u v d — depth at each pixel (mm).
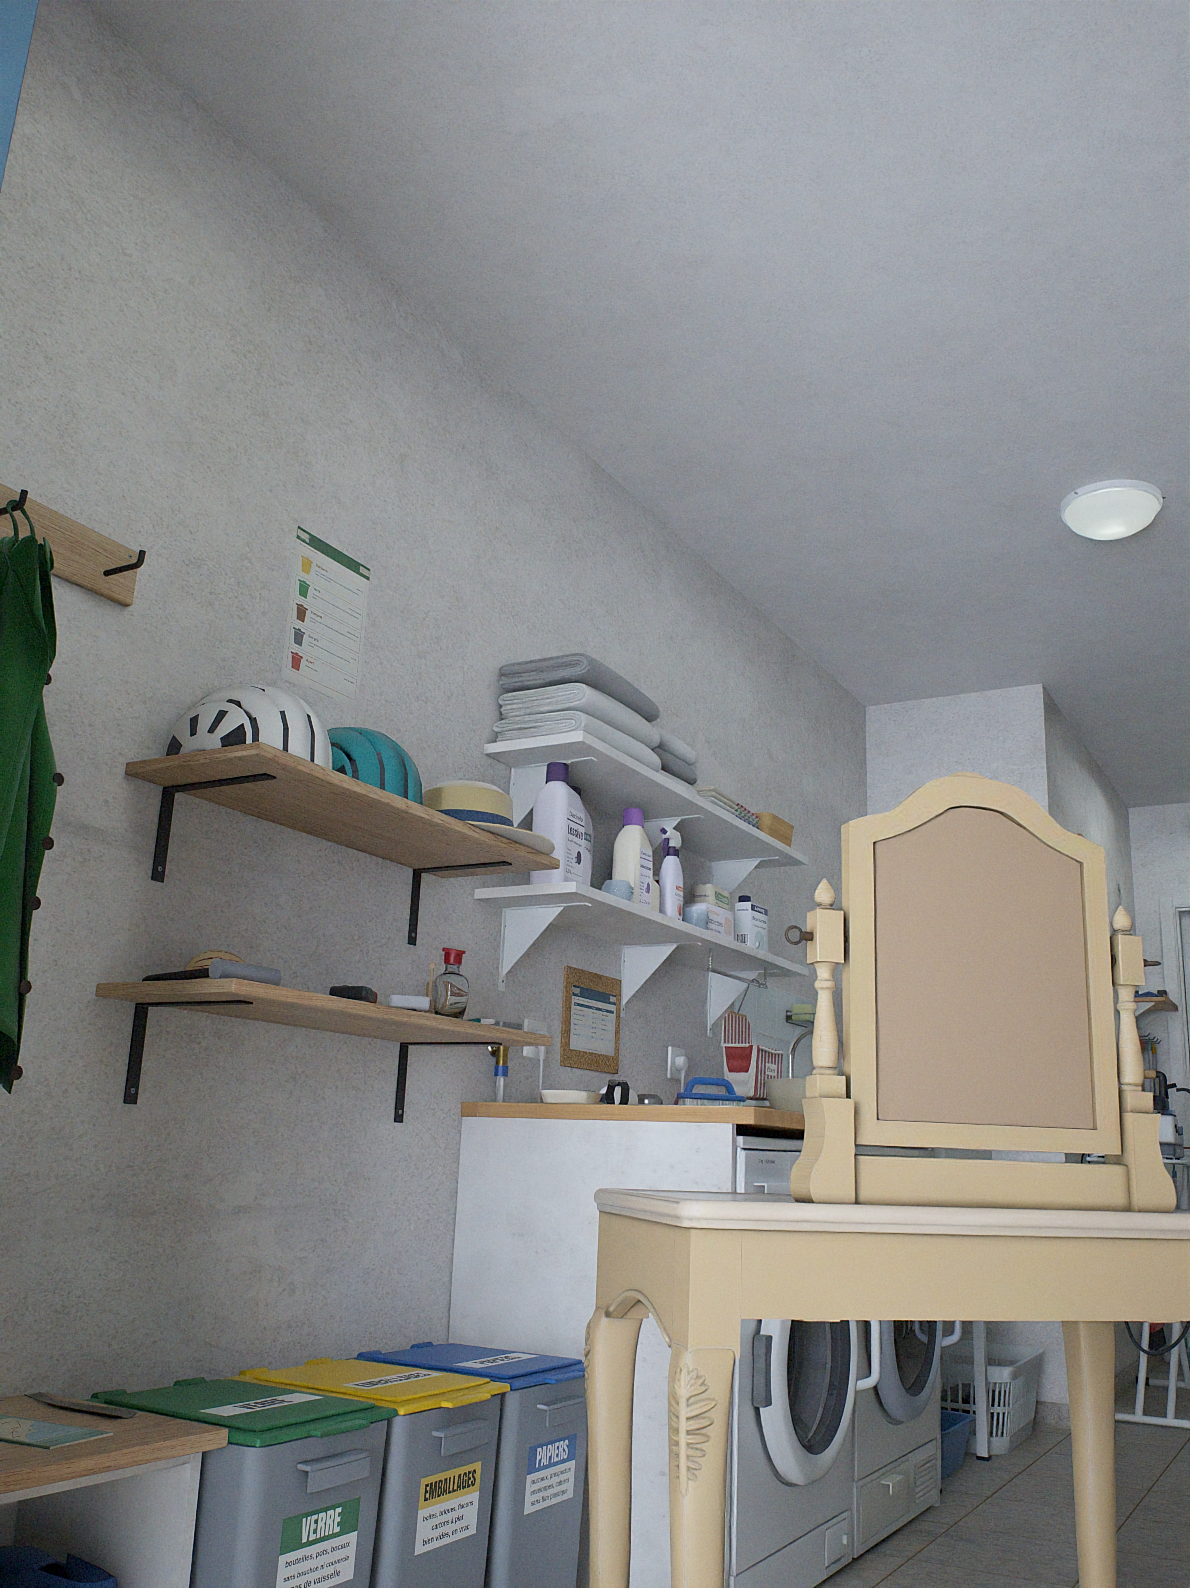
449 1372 2166
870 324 2884
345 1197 2398
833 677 4988
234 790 2123
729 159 2421
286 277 2498
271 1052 2273
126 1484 1659
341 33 2174
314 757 2031
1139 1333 5500
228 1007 2042
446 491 2892
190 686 2192
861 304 2817
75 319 2054
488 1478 2023
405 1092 2575
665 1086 3509
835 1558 2649
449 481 2905
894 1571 2719
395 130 2382
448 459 2910
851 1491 2754
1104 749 5699
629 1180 2502
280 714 2009
